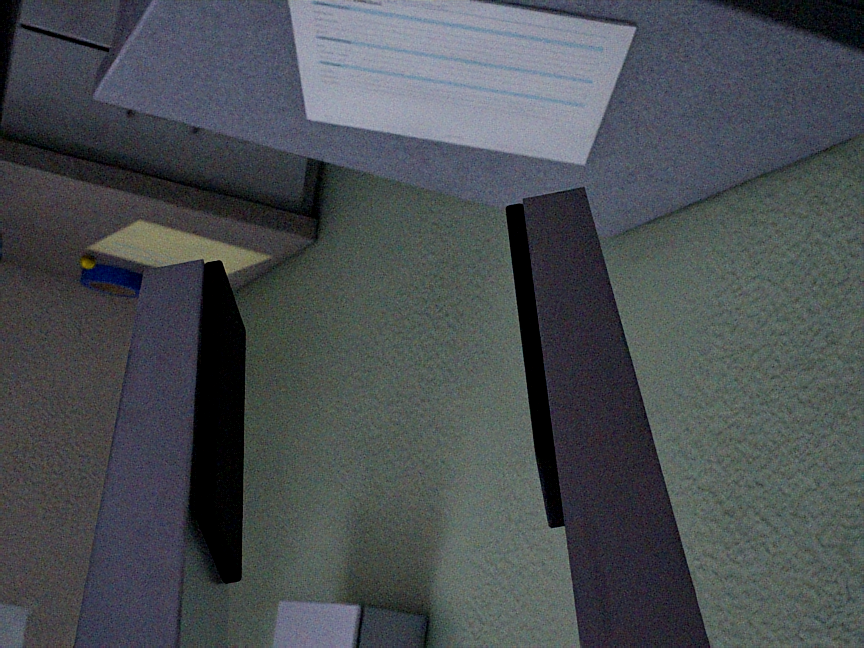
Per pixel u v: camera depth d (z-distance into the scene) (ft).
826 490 3.627
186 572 0.518
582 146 4.092
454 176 4.538
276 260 8.573
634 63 3.536
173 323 0.590
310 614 6.126
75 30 7.832
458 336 5.968
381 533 6.364
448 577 5.629
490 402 5.563
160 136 7.918
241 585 8.205
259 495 8.198
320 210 8.105
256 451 8.416
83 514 9.800
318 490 7.260
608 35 3.391
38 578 9.672
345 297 7.418
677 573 0.481
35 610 9.647
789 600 3.684
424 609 5.785
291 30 3.678
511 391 5.409
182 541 0.523
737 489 3.977
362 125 4.215
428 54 3.660
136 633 0.503
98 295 9.971
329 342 7.527
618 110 3.829
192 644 0.513
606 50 3.470
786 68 3.427
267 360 8.549
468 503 5.582
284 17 3.610
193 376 0.570
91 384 9.899
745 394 4.023
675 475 4.276
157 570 0.517
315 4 3.488
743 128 3.809
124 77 4.182
